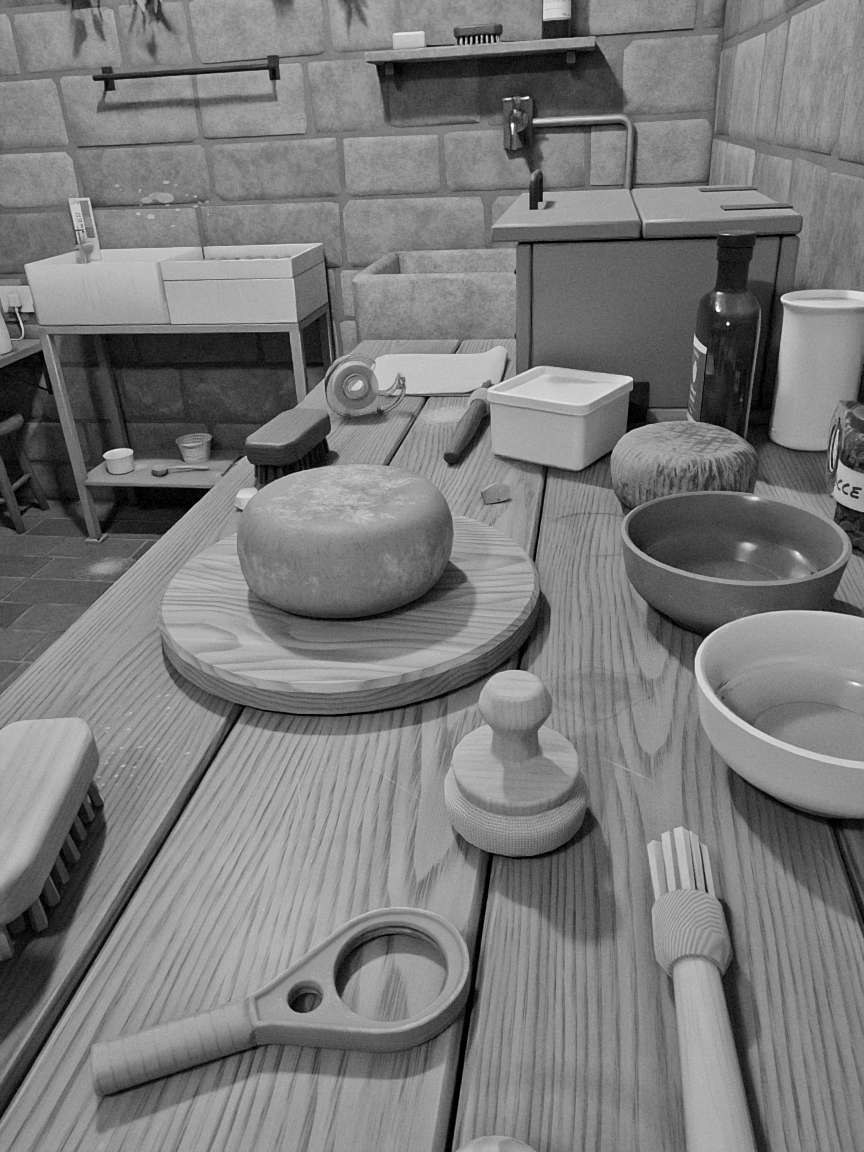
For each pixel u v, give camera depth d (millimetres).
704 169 2351
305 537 560
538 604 622
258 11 2361
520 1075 330
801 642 508
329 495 612
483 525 716
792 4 1405
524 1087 326
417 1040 339
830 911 389
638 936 383
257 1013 345
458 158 2444
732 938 379
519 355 987
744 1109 295
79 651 617
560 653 586
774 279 906
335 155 2497
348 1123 317
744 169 1792
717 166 2188
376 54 2250
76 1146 315
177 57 2451
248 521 592
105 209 2687
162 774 494
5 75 2557
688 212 939
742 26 1901
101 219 2698
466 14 2280
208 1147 312
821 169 1179
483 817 417
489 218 2505
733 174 1935
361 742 511
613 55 2267
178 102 2503
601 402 857
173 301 2432
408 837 441
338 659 547
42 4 2451
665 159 2354
